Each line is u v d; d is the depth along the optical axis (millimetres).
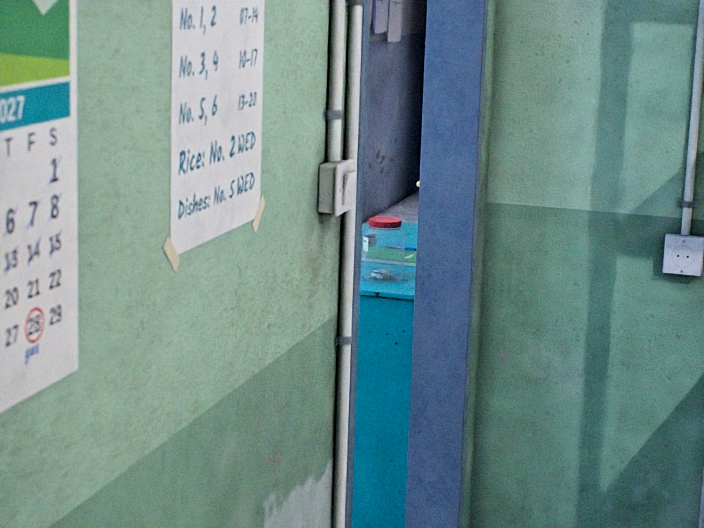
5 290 1385
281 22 2052
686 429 3504
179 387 1822
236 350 2001
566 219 3491
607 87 3407
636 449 3548
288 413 2241
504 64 3464
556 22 3412
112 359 1632
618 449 3560
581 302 3518
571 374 3559
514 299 3564
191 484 1889
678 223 3419
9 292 1393
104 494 1644
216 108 1851
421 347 3484
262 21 1978
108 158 1576
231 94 1895
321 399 2397
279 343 2170
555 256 3515
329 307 2393
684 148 3383
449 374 3477
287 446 2251
